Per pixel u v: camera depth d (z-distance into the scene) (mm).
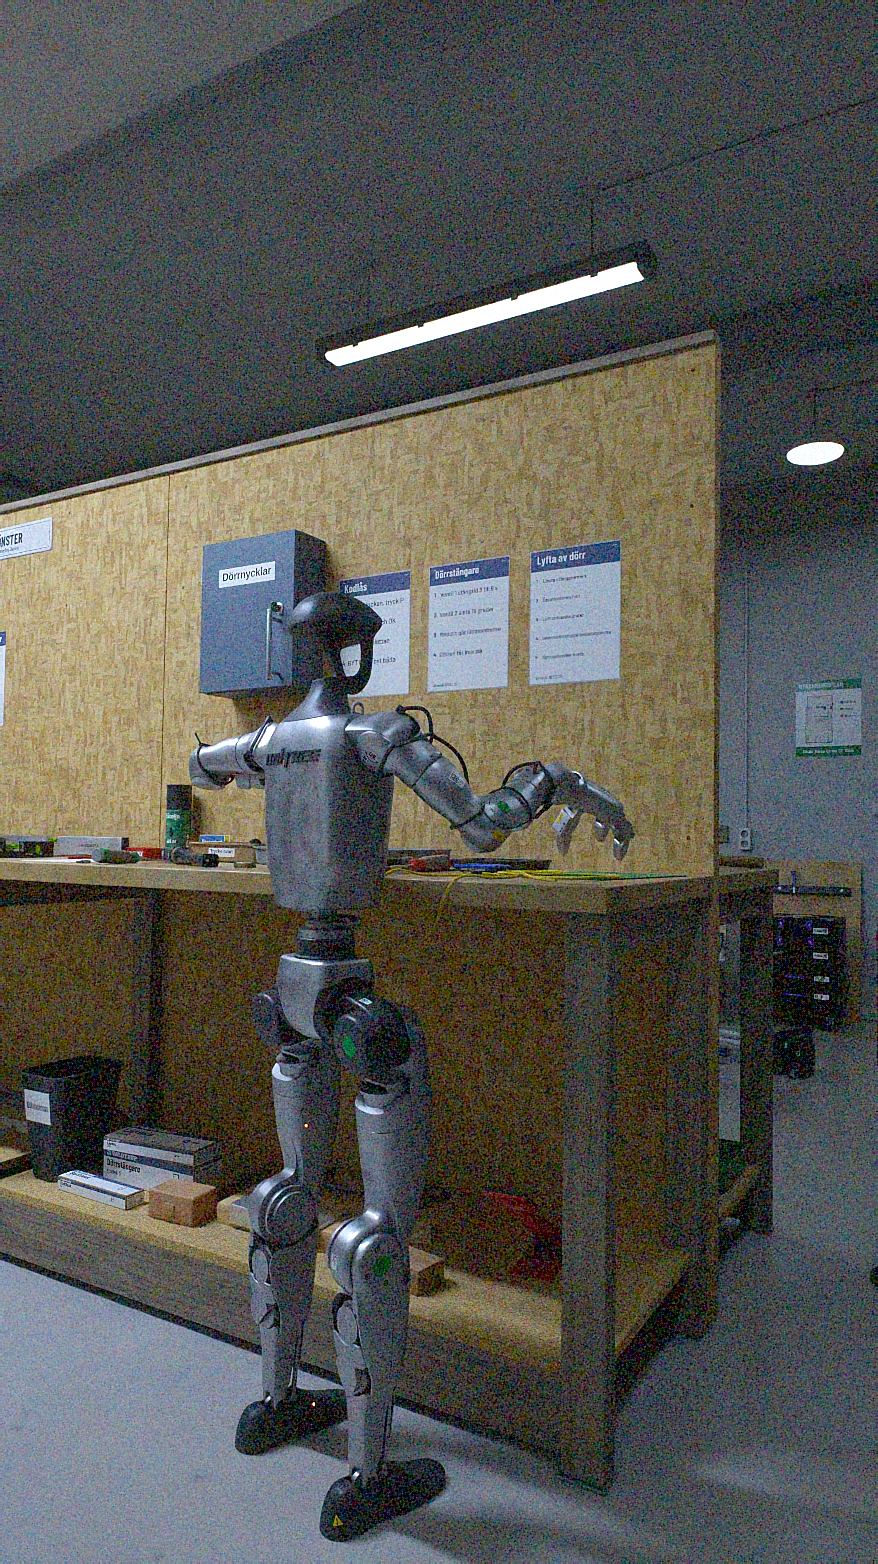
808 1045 3956
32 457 5437
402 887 1610
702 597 1965
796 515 5528
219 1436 1548
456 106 2765
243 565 2431
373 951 2330
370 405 4705
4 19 2491
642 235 3346
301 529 2497
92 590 2889
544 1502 1406
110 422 4953
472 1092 2180
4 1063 2999
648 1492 1431
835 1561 1300
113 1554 1293
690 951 1902
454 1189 2192
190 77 2674
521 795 1409
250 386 4528
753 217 3240
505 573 2192
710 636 1954
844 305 3678
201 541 2673
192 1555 1293
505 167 3015
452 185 3103
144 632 2770
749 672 5623
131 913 2748
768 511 5608
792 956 4971
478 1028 2179
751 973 2414
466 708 2230
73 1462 1479
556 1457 1508
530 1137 2104
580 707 2088
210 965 2590
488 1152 2153
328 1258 1386
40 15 2477
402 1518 1369
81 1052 2827
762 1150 2383
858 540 5356
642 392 2048
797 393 4515
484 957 2179
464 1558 1295
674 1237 1894
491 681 2198
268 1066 2476
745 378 3862
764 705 5572
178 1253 1894
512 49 2261
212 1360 1769
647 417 2040
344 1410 1603
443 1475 1438
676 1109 1902
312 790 1419
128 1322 1901
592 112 2781
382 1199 1397
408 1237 1400
